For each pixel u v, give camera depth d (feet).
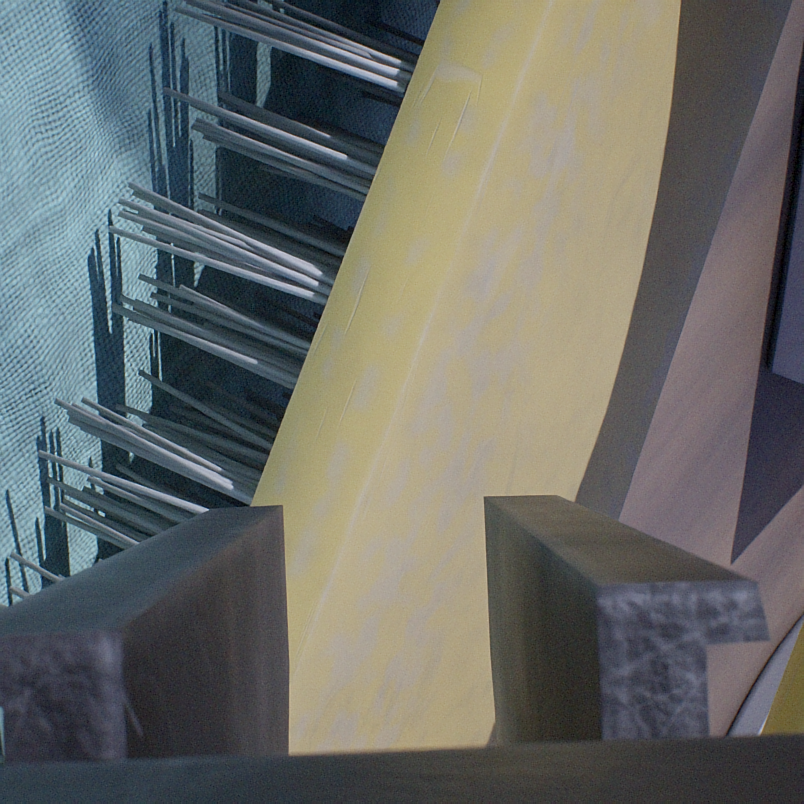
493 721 0.695
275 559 0.399
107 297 0.647
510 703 0.361
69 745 0.172
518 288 0.595
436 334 0.569
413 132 0.570
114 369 0.663
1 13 0.564
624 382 0.684
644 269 0.665
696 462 1.146
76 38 0.593
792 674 0.575
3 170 0.587
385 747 0.632
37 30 0.578
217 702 0.260
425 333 0.567
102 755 0.172
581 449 0.674
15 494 0.644
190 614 0.231
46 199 0.607
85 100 0.606
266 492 0.583
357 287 0.573
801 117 1.091
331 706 0.592
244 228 0.646
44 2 0.577
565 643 0.236
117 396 0.670
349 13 0.698
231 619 0.288
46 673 0.172
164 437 0.653
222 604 0.274
